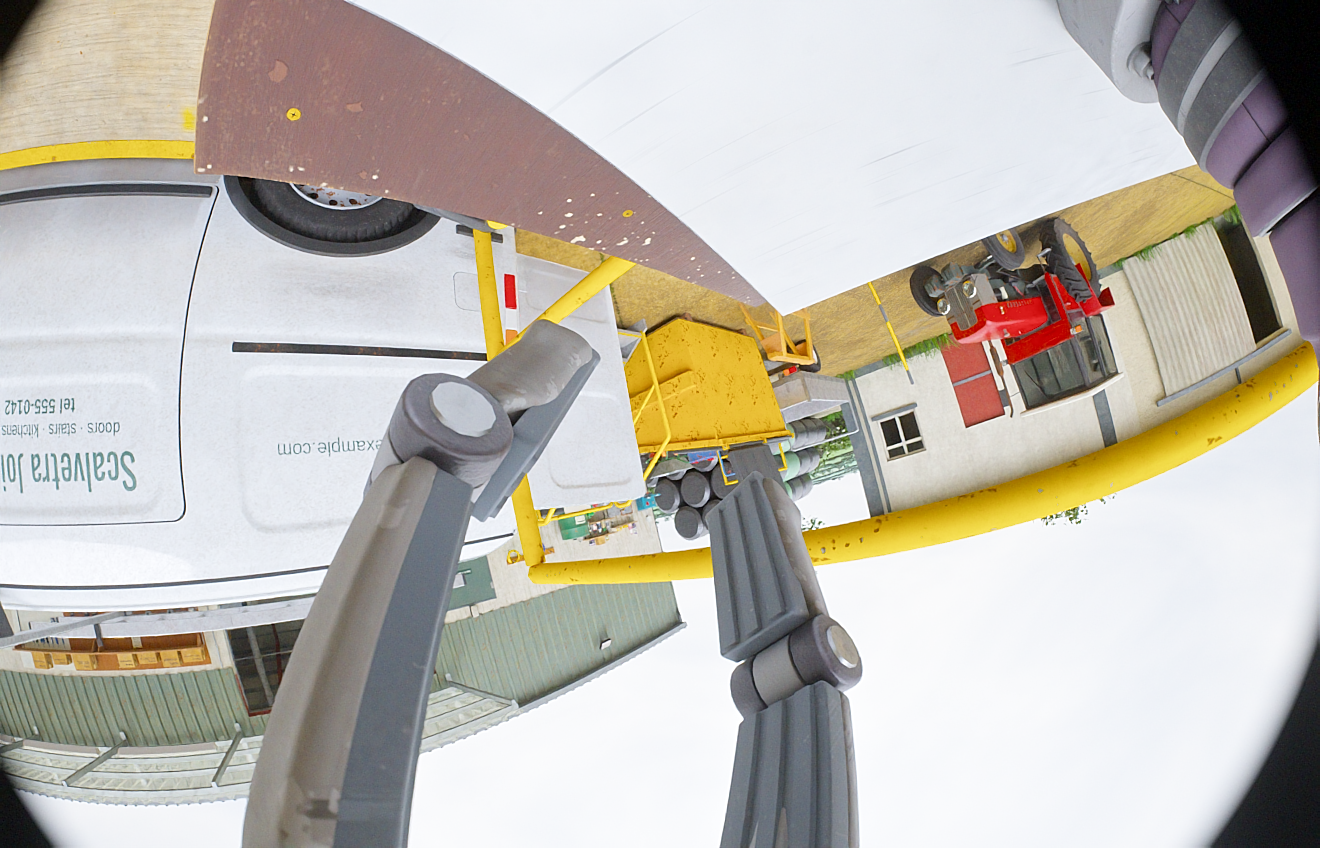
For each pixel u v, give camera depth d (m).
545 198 0.235
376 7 0.083
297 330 0.915
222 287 0.757
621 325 3.990
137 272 0.559
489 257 1.078
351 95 0.124
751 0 0.113
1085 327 2.838
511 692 5.981
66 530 0.360
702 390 3.731
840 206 0.275
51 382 0.351
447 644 5.607
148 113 0.363
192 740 2.357
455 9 0.097
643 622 8.363
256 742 3.033
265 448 0.832
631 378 4.312
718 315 4.285
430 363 1.197
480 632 6.045
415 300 1.188
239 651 9.714
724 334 4.435
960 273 3.068
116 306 0.511
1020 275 3.277
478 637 5.990
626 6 0.112
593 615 7.597
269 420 0.846
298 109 0.117
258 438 0.820
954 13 0.103
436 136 0.166
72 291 0.392
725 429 3.774
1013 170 0.228
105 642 1.938
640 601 8.481
